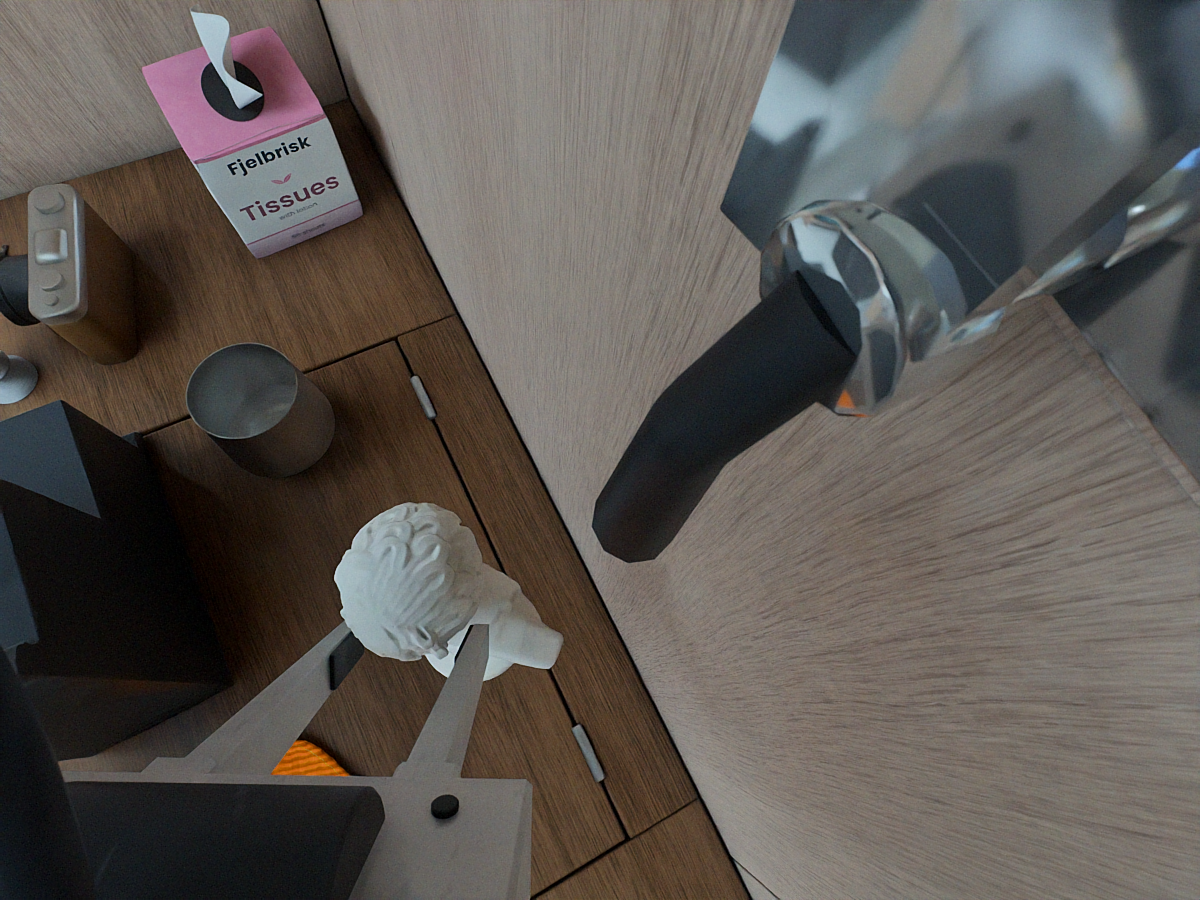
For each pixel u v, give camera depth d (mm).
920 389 61
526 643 306
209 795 124
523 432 578
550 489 574
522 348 418
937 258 52
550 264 280
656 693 509
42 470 438
